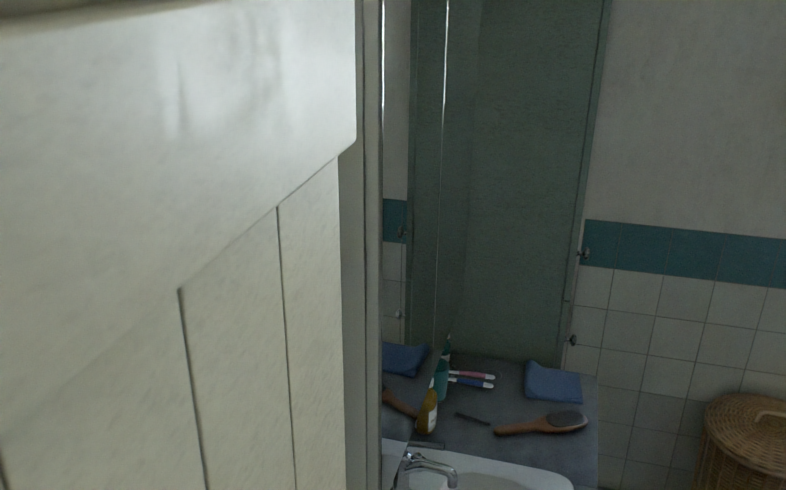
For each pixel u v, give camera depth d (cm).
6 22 20.6
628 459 250.9
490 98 161.8
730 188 201.2
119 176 25.4
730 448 200.4
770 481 195.9
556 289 177.4
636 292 222.9
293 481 54.9
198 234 31.4
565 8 148.9
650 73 194.4
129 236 26.5
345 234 72.2
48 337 22.9
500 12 153.1
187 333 36.0
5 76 19.8
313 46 41.9
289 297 49.1
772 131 191.6
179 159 29.2
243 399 43.7
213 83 31.1
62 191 22.6
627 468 252.6
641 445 246.7
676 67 191.9
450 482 133.6
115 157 25.1
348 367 79.6
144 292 27.9
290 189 41.2
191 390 37.5
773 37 182.0
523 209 170.9
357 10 62.0
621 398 241.0
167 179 28.5
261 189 37.3
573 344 184.3
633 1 188.1
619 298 225.5
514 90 159.4
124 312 26.8
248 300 42.6
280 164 39.3
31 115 21.0
